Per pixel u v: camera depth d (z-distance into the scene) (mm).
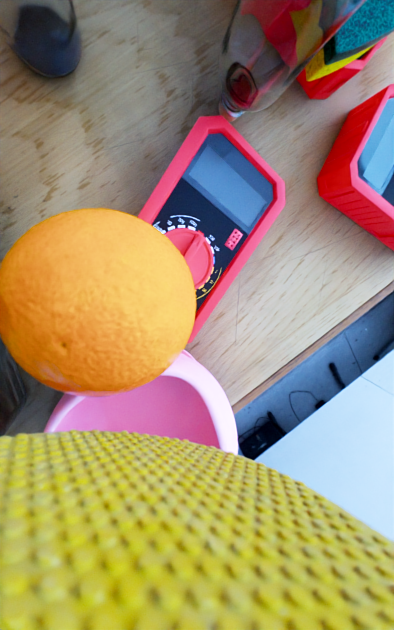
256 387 215
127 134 139
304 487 61
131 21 126
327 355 1428
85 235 64
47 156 133
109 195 145
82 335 60
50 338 59
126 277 63
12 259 64
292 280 194
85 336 60
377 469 769
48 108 127
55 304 58
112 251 64
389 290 222
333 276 203
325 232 189
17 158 130
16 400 145
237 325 192
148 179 148
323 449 912
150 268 68
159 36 131
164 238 83
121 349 64
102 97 132
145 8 126
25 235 68
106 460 56
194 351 189
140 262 67
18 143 128
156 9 127
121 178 144
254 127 156
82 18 121
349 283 209
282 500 50
